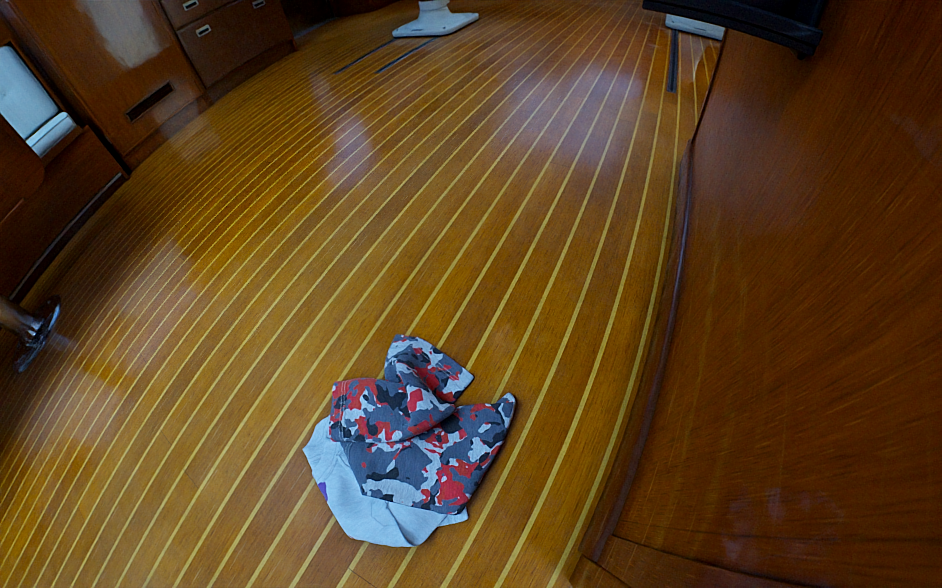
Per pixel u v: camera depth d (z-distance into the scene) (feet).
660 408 1.079
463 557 1.114
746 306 0.682
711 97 1.622
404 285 1.912
